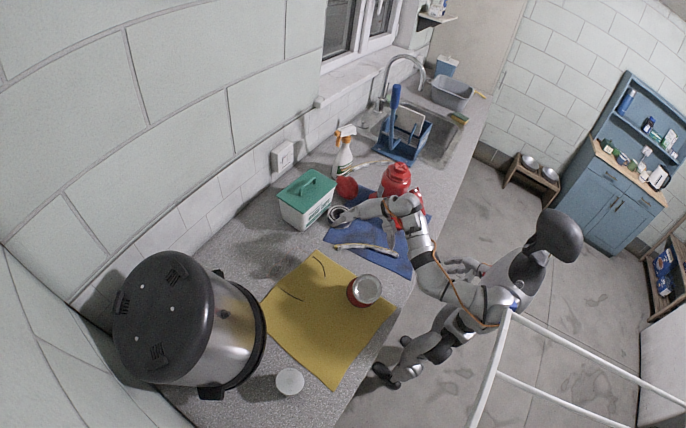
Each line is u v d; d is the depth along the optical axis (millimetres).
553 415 1301
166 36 437
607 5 1313
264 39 673
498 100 2440
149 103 487
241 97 721
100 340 495
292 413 588
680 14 856
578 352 355
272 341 703
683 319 1183
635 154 1842
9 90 218
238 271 822
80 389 236
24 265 336
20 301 244
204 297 449
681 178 1591
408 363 1118
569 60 1815
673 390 950
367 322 770
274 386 627
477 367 1538
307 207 867
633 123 1683
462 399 1403
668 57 1180
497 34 1693
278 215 978
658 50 1217
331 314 774
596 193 2014
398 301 823
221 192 832
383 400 1385
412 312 1760
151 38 411
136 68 419
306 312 769
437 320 1224
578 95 1943
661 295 1791
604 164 1828
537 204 2632
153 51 431
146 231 626
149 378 382
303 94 972
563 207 2293
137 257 624
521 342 1657
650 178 1615
